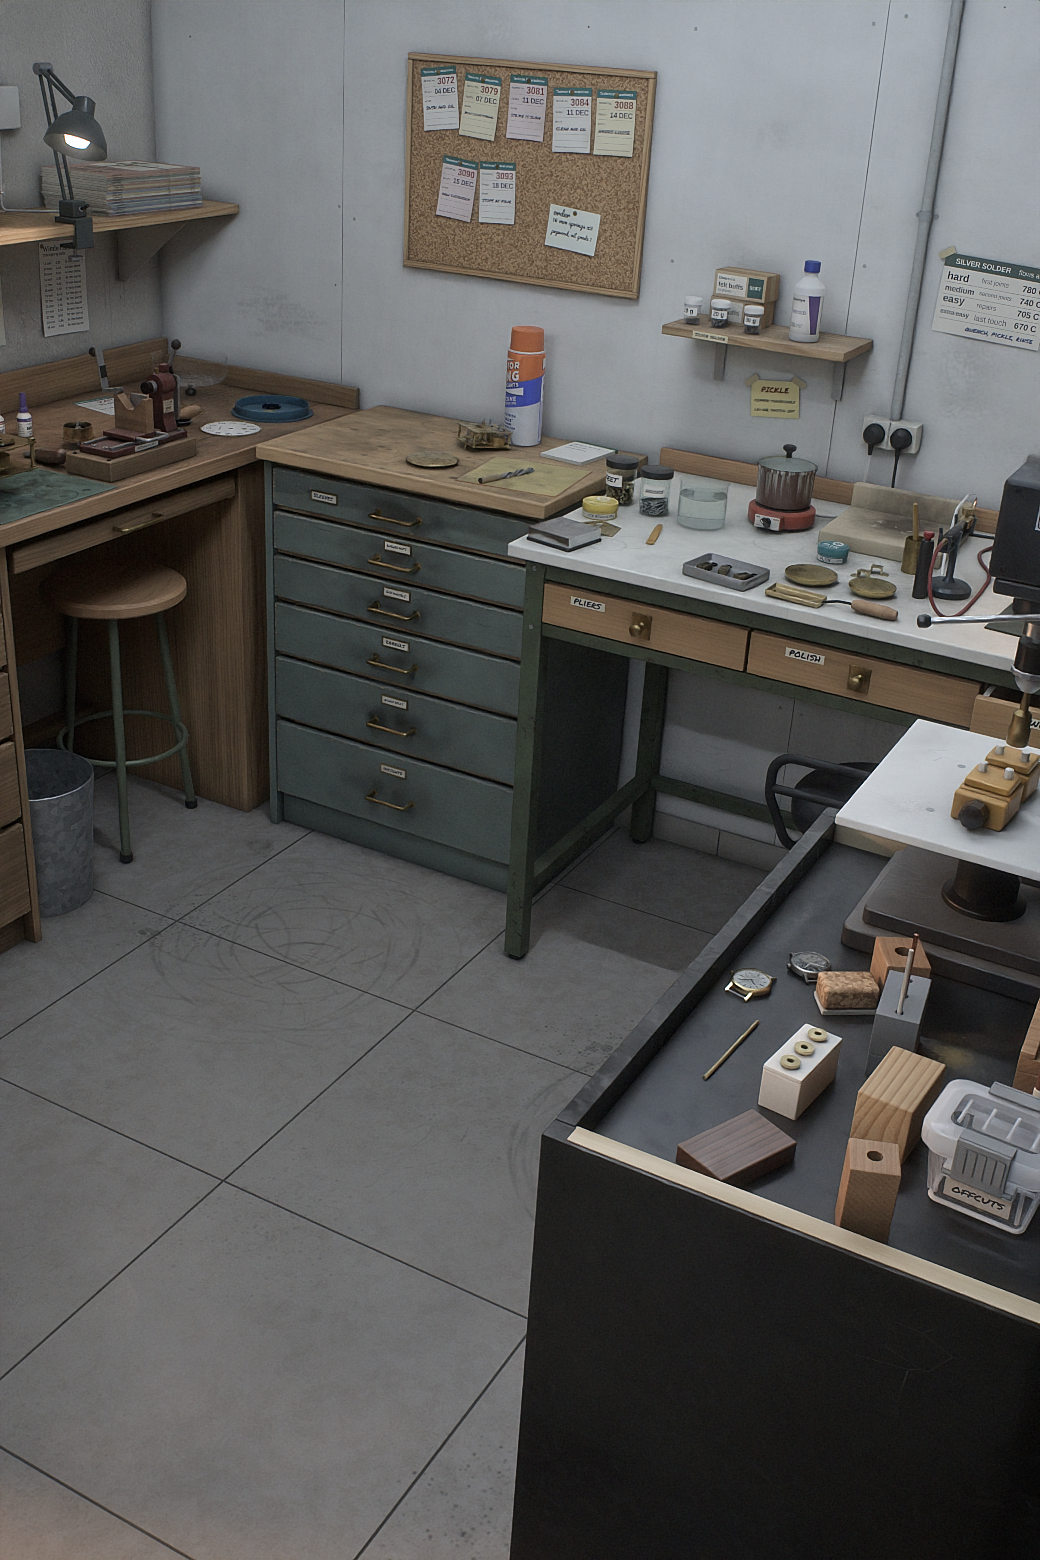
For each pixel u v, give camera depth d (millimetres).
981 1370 1072
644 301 3354
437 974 3261
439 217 3500
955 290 3034
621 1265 1201
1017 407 3062
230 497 3495
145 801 3868
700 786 3698
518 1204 2654
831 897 1585
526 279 3449
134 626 3796
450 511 3228
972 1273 1118
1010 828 1422
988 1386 1075
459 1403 2270
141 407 3201
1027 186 2905
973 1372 1076
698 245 3251
